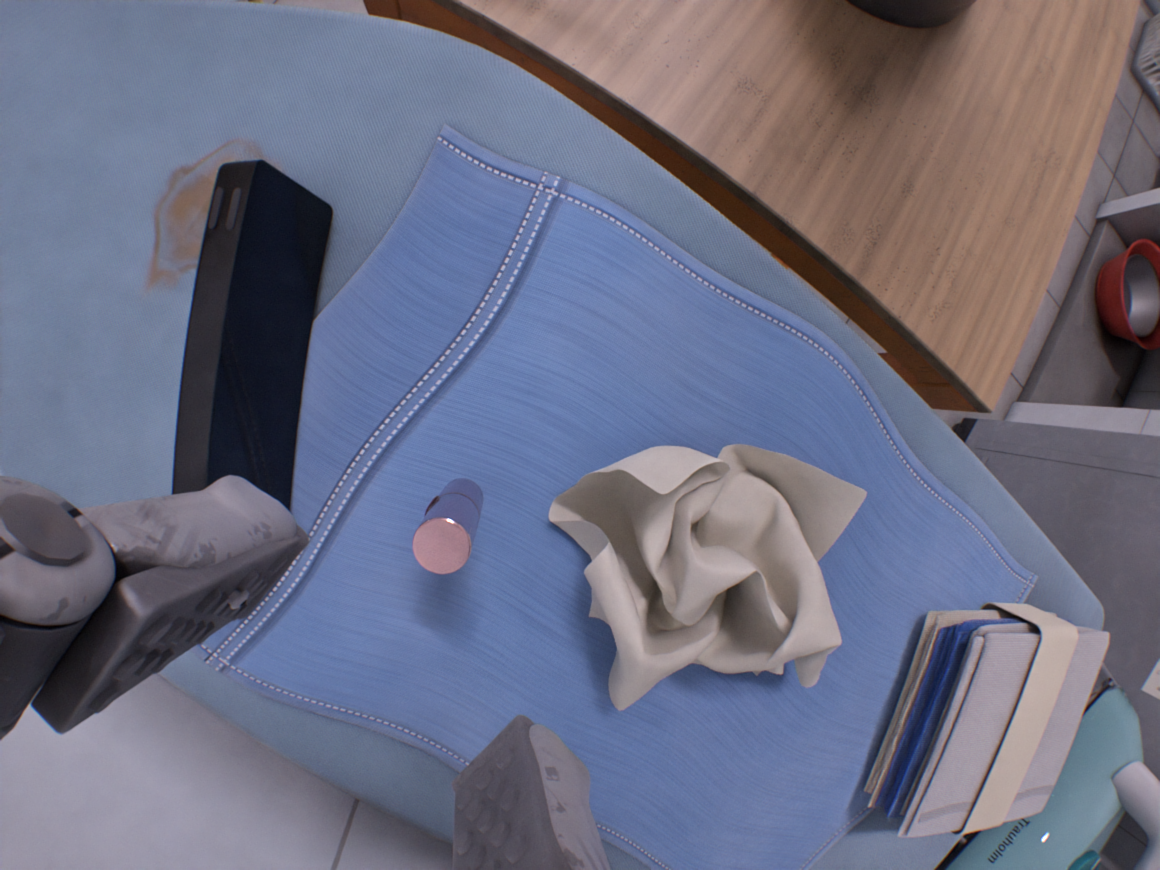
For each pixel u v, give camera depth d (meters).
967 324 0.353
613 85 0.302
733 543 0.255
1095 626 0.326
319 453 0.234
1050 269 0.363
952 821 0.257
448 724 0.254
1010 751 0.254
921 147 0.336
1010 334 0.361
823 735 0.289
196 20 0.205
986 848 0.328
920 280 0.344
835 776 0.295
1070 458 0.860
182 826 0.188
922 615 0.291
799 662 0.239
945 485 0.287
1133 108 1.273
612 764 0.269
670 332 0.251
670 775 0.276
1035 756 0.264
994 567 0.296
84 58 0.196
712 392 0.257
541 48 0.293
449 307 0.237
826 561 0.277
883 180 0.333
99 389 0.216
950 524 0.286
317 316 0.228
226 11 0.207
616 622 0.210
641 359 0.251
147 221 0.213
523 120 0.235
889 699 0.295
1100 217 1.251
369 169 0.227
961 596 0.294
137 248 0.213
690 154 0.318
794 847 0.296
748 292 0.255
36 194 0.200
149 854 0.166
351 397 0.234
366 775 0.253
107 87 0.201
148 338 0.218
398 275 0.231
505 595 0.253
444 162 0.229
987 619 0.264
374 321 0.232
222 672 0.235
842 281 0.347
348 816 0.260
